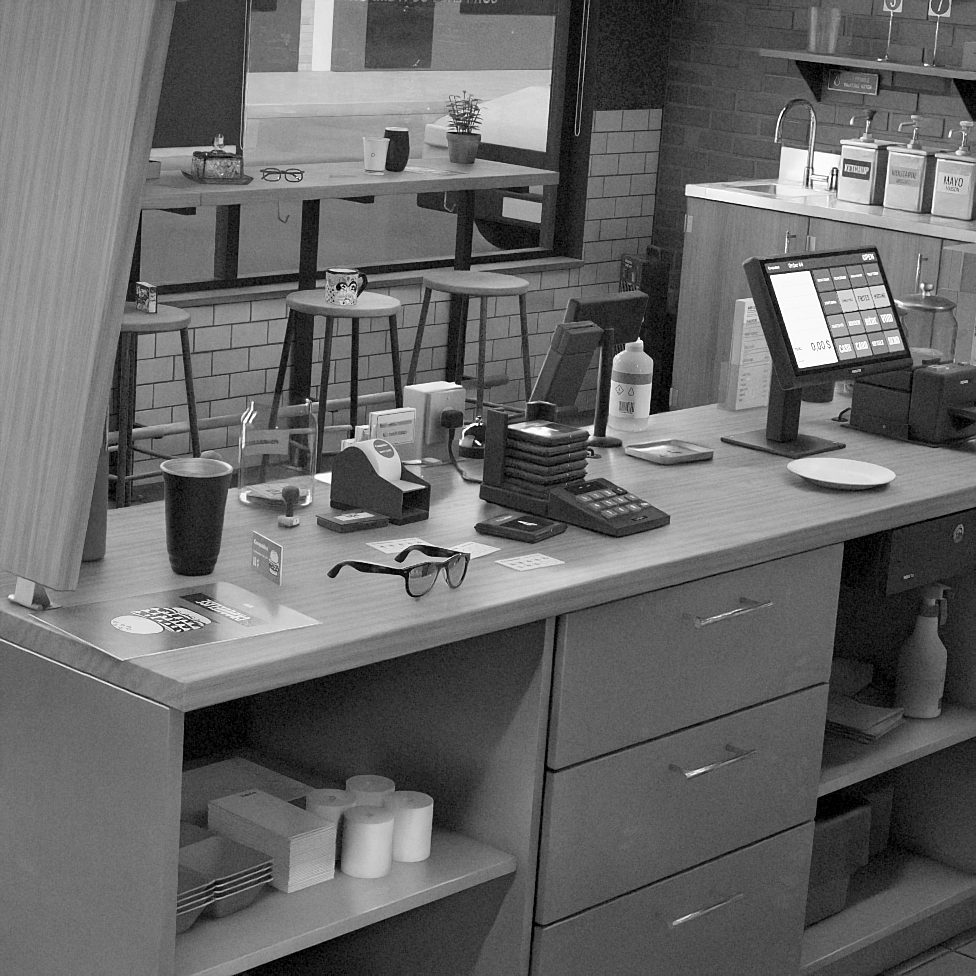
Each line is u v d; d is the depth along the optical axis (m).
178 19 7.175
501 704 3.425
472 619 3.181
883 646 4.567
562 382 4.004
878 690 4.523
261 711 3.776
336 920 3.189
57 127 2.997
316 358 7.792
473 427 4.040
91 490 2.970
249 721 3.798
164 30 2.905
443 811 3.532
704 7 8.654
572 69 8.559
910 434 4.391
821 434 4.400
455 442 3.992
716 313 8.124
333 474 3.636
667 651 3.543
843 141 7.915
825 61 8.097
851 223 7.720
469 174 7.721
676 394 8.282
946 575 4.076
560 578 3.352
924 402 4.362
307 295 7.026
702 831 3.710
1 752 3.085
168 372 7.340
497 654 3.417
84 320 2.949
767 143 8.544
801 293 4.118
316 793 3.411
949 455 4.299
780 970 3.965
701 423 4.424
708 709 3.653
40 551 2.986
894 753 4.187
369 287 7.871
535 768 3.398
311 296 7.016
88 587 3.160
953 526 4.059
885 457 4.248
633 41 8.631
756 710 3.751
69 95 2.985
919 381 4.364
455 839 3.488
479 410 7.419
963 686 4.459
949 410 4.360
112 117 2.930
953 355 5.099
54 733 3.003
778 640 3.755
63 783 3.004
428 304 7.510
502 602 3.222
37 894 3.072
